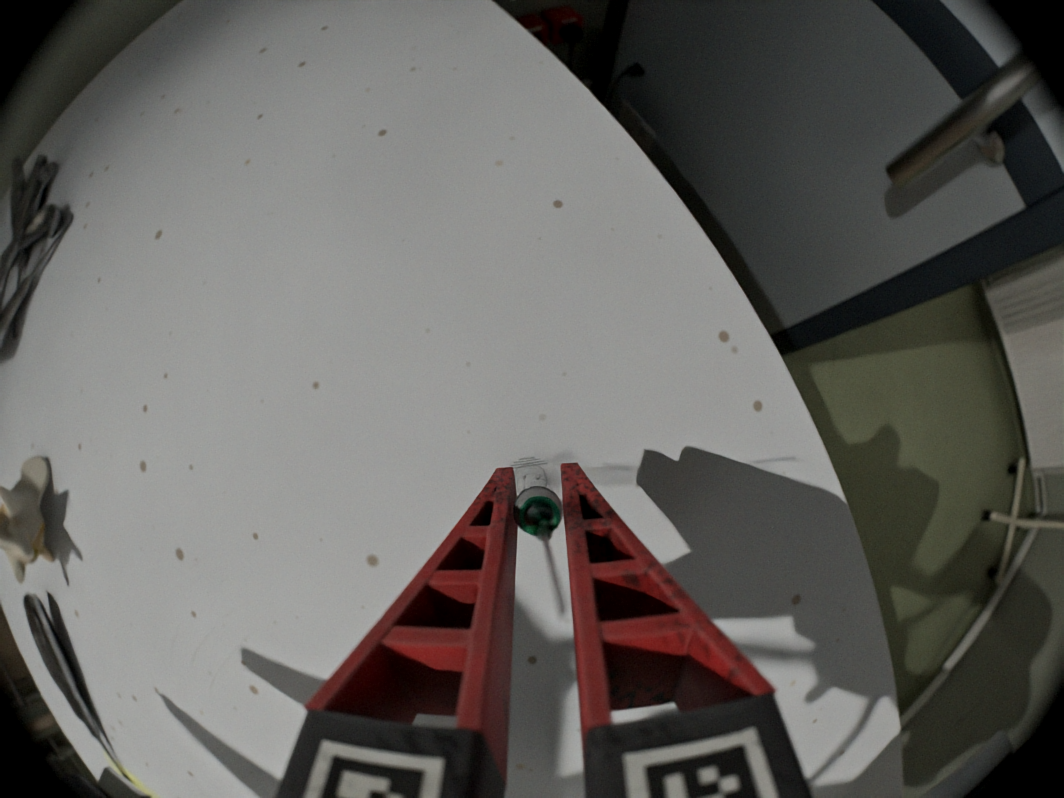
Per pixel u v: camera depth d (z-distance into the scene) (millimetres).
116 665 144
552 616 159
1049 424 770
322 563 159
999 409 1050
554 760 151
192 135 180
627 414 168
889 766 145
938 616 960
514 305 171
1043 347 736
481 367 168
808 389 1031
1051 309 645
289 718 149
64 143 184
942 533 994
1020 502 1011
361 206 175
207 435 162
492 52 186
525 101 182
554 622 158
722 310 173
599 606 63
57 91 175
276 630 154
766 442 168
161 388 164
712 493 165
